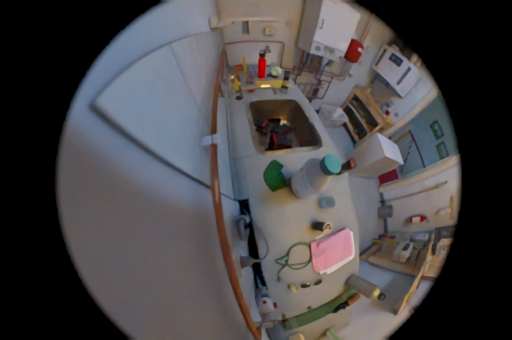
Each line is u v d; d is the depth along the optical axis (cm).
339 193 50.3
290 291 37.0
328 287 36.2
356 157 131.7
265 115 81.5
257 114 79.3
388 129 95.6
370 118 127.7
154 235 6.1
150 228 5.9
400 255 40.9
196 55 12.7
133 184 5.0
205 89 21.4
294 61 85.5
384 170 115.2
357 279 30.9
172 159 9.9
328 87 112.0
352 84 104.4
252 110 73.9
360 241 120.5
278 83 74.4
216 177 17.3
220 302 10.7
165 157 8.7
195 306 6.1
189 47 8.9
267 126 80.3
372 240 116.4
